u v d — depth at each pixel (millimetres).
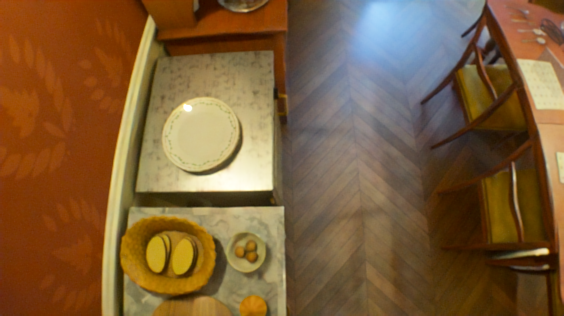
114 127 774
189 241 747
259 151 889
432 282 1562
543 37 1257
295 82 1985
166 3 877
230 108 890
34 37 431
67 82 563
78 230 595
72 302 527
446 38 2142
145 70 956
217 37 1045
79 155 617
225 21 1010
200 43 1070
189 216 804
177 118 887
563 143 1047
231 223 799
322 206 1711
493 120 1408
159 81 973
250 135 906
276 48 1125
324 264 1604
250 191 859
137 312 712
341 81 1990
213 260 700
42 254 460
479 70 1260
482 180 1354
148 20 946
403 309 1516
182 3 886
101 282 659
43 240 470
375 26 2162
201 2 1046
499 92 1454
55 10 481
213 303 710
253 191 860
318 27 2150
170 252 758
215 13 1025
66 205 560
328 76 2003
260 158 882
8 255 361
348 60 2049
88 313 577
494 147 1764
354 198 1727
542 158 836
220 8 1033
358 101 1940
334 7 2223
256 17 1015
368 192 1739
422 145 1839
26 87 430
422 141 1848
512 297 1507
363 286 1563
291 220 1684
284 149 1826
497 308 1491
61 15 507
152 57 1006
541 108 1100
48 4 452
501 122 1410
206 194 933
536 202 1246
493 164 1798
